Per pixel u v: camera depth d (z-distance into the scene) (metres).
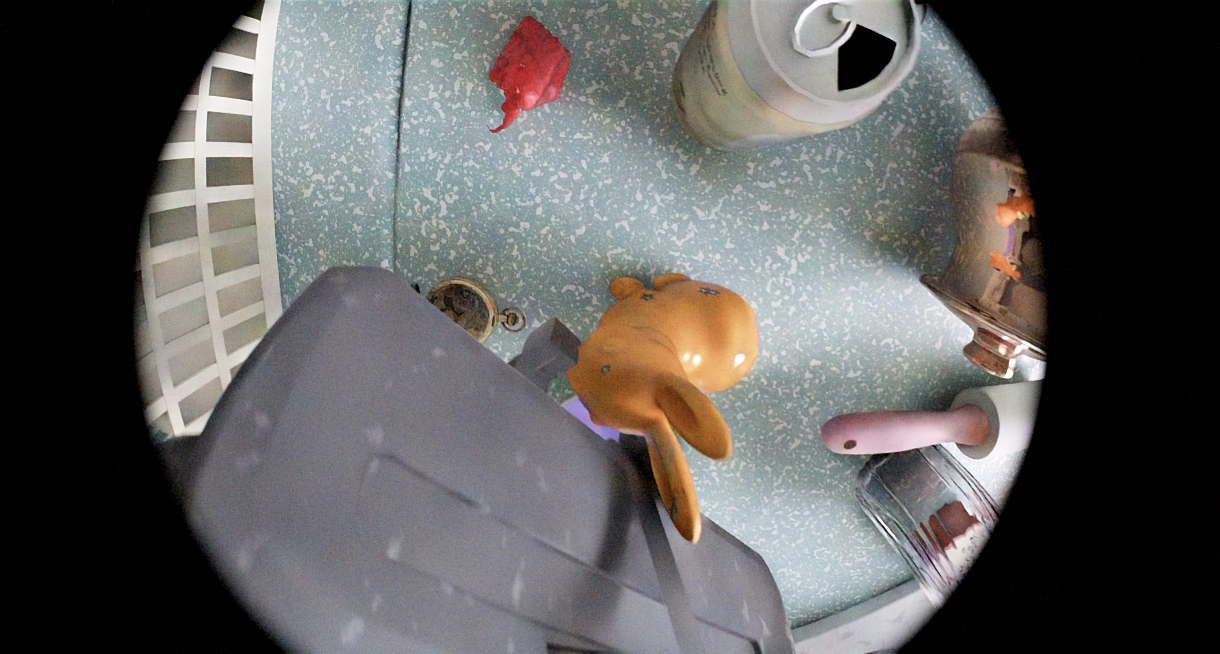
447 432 0.079
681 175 0.229
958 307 0.177
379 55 0.213
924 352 0.256
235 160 0.229
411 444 0.071
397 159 0.236
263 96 0.209
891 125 0.214
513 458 0.088
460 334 0.096
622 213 0.236
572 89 0.217
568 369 0.147
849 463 0.285
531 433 0.096
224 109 0.180
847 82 0.148
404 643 0.052
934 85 0.204
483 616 0.063
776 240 0.238
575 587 0.084
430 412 0.078
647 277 0.248
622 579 0.093
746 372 0.197
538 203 0.236
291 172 0.235
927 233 0.232
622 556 0.097
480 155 0.229
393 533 0.063
